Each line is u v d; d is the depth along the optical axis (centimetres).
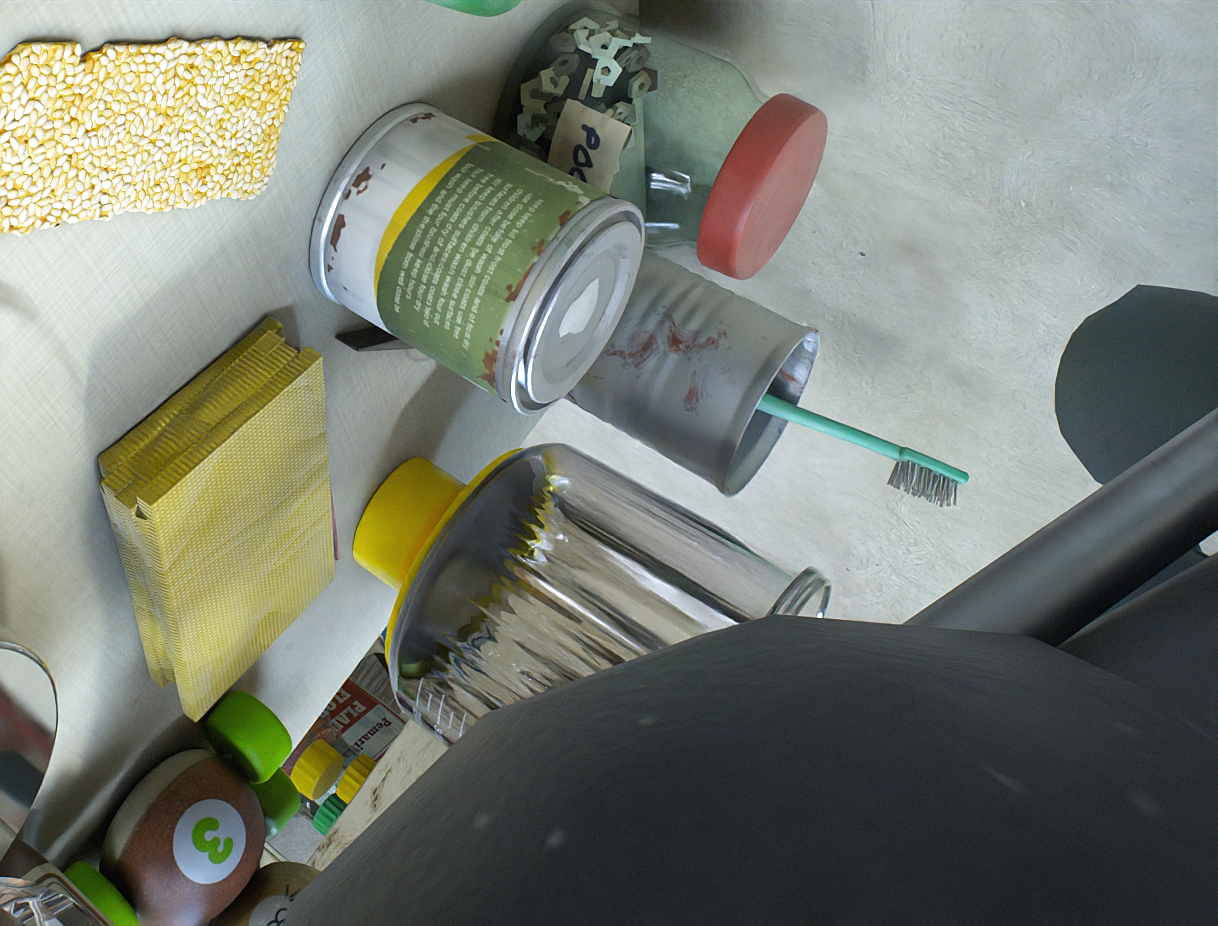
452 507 47.6
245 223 36.5
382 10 37.4
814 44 48.5
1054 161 45.3
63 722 40.1
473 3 35.5
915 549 72.6
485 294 36.4
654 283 52.6
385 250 38.0
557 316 37.1
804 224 57.1
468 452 57.3
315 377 38.5
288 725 54.2
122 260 32.9
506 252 36.3
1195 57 38.8
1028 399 56.1
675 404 50.6
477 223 36.9
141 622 40.4
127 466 35.6
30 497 34.1
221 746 47.2
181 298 35.6
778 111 42.1
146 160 31.7
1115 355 9.4
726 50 51.9
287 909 44.2
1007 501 63.1
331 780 102.9
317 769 100.8
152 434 36.2
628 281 40.1
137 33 29.9
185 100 31.9
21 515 34.1
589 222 36.4
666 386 50.8
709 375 50.1
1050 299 50.6
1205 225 43.2
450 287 36.9
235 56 32.7
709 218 42.0
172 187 32.9
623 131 42.7
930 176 49.8
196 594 38.3
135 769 45.1
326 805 121.5
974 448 61.5
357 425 47.5
